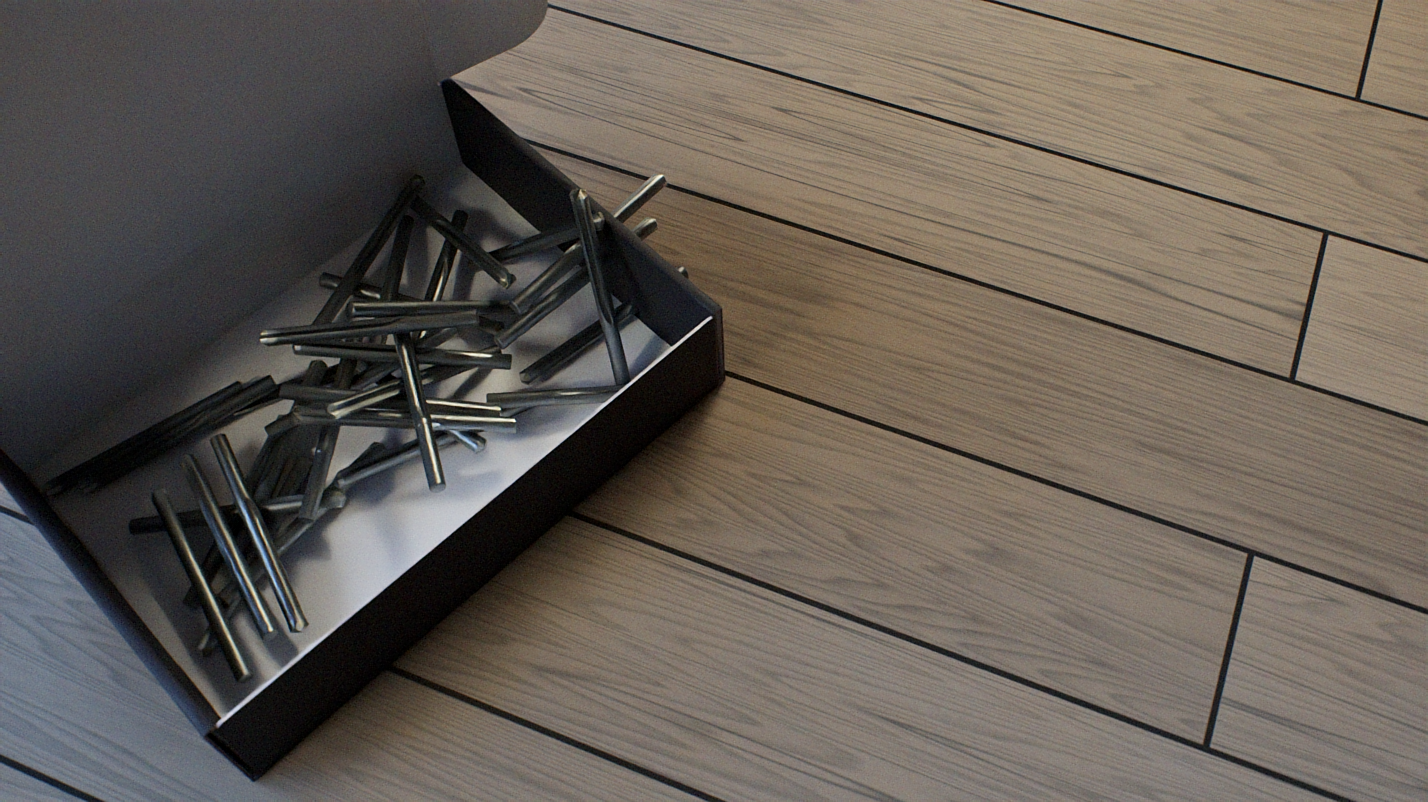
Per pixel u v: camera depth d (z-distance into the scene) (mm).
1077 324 835
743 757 706
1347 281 848
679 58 950
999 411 806
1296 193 883
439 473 732
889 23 963
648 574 757
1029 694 720
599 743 711
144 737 716
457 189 893
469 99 831
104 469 783
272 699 663
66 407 782
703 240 871
